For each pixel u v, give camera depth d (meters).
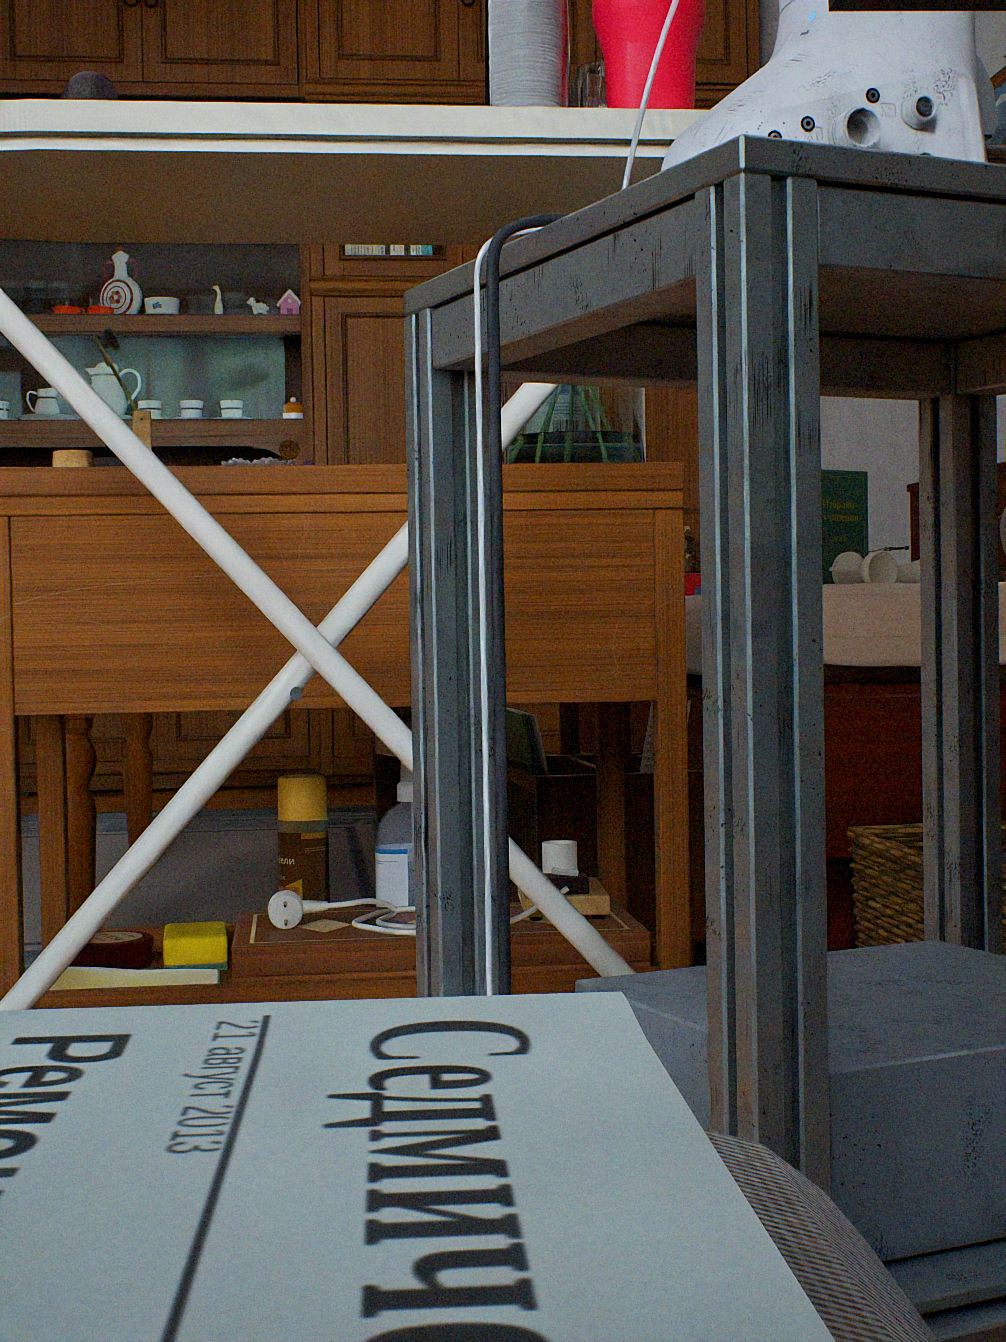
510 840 1.409
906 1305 0.167
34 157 1.311
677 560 1.770
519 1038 0.212
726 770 0.800
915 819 2.074
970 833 1.269
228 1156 0.167
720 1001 0.804
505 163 1.352
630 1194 0.154
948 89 0.974
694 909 2.315
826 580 2.899
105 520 1.709
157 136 1.298
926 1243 0.901
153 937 2.005
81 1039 0.214
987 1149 0.917
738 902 0.789
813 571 0.790
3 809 1.701
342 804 4.756
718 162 0.787
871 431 4.469
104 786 5.179
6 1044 0.213
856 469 4.594
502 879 0.936
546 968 1.805
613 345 1.143
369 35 5.169
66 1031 0.218
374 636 1.741
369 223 1.546
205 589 1.721
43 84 5.135
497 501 0.931
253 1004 0.230
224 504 1.718
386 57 5.170
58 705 1.708
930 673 1.287
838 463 4.744
